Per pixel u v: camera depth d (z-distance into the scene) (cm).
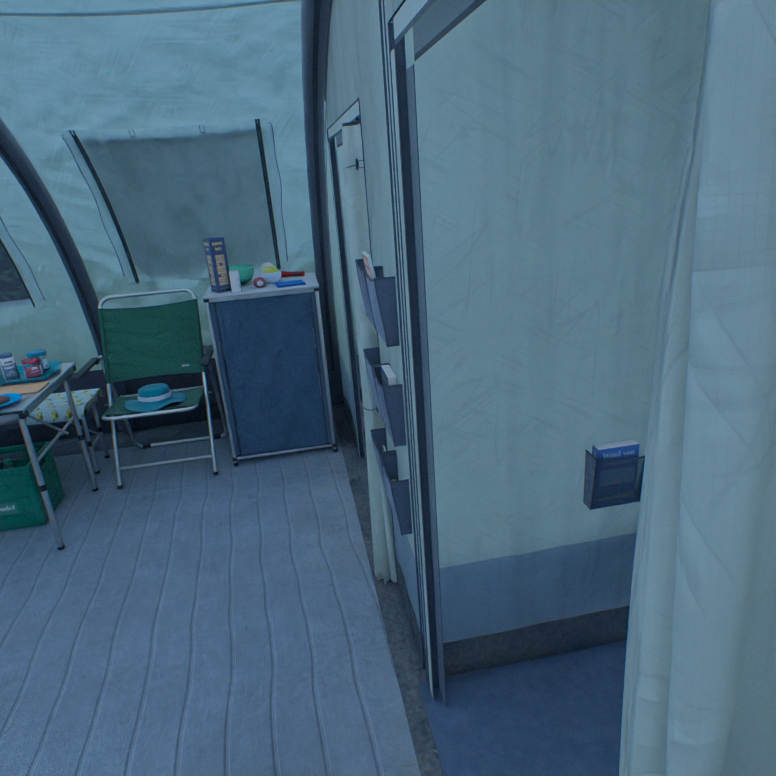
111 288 357.0
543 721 171.6
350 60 179.1
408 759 163.7
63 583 249.0
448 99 132.3
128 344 331.0
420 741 168.8
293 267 370.9
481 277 148.0
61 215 318.9
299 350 325.2
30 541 281.2
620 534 183.6
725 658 37.0
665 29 136.4
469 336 152.1
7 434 388.8
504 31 129.8
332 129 257.6
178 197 316.8
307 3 206.6
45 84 245.3
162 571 251.9
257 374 325.5
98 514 300.4
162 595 237.1
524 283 150.7
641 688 42.8
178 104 267.7
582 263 152.3
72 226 325.3
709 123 29.2
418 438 155.4
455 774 158.5
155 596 236.8
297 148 309.2
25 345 365.7
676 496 37.9
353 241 191.9
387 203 151.7
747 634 39.8
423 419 153.8
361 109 172.5
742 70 27.6
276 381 328.7
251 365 323.2
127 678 198.0
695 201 32.1
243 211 332.7
